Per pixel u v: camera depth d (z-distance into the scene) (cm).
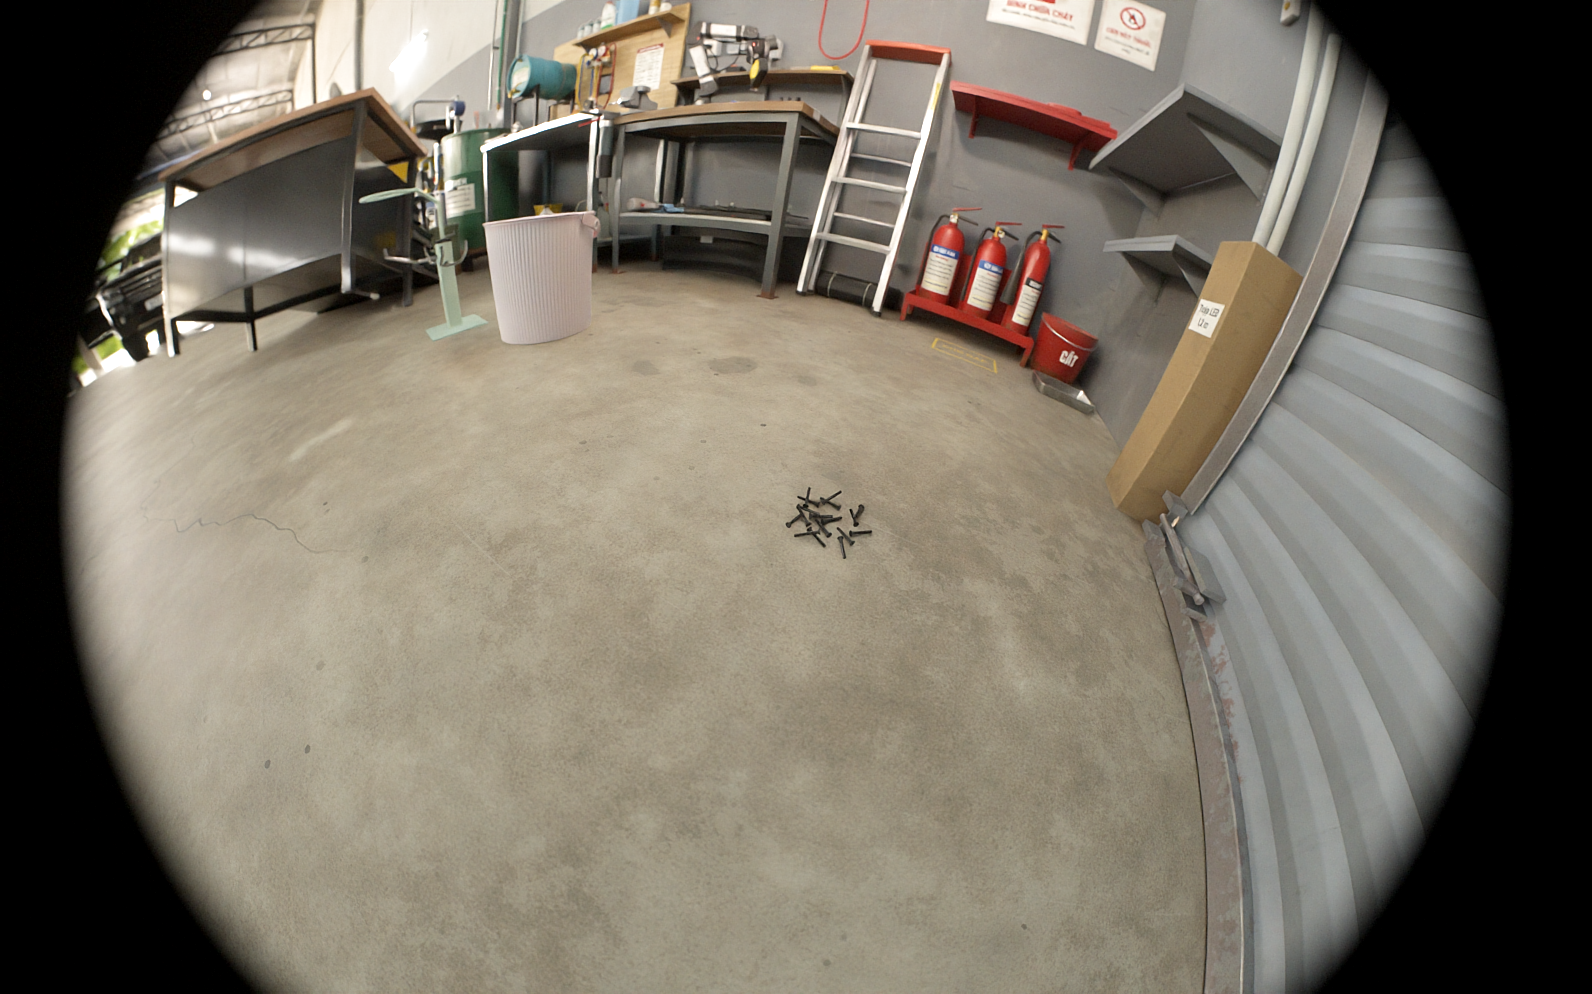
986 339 163.1
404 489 43.4
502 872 16.8
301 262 62.1
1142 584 51.7
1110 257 114.8
